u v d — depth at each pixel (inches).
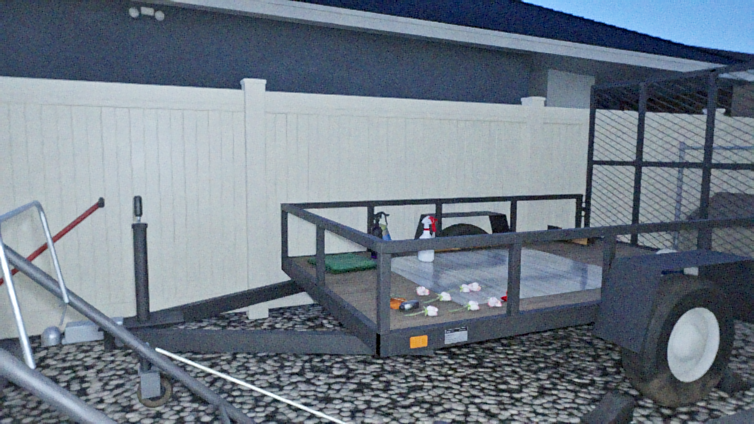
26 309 118.70
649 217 198.68
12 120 114.00
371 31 279.16
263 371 105.45
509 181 170.19
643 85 143.39
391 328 76.83
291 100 137.89
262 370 105.93
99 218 122.83
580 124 179.34
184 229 130.81
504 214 154.24
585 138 181.68
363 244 77.92
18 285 117.59
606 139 185.64
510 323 82.72
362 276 108.79
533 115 168.85
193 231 131.73
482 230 153.94
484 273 111.99
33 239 118.00
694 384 90.72
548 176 176.61
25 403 91.38
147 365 88.71
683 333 89.18
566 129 177.74
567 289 99.35
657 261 87.80
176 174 128.73
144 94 123.53
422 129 155.25
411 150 154.47
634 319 83.59
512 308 82.57
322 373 104.73
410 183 155.46
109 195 123.20
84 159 120.34
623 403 85.67
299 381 101.00
